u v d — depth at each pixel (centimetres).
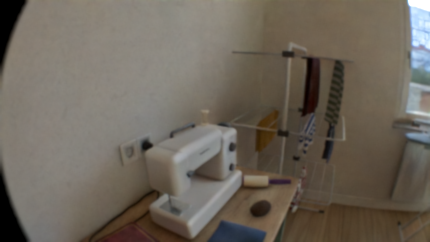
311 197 204.9
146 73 77.7
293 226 168.1
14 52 28.1
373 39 152.2
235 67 147.2
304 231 161.3
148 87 79.9
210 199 71.8
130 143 73.6
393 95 155.9
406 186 155.4
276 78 193.3
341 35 162.5
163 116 90.4
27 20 29.2
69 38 44.6
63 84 46.1
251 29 162.6
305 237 154.3
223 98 138.0
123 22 62.2
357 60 162.4
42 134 40.7
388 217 163.4
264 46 190.3
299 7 169.7
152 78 81.1
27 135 35.7
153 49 78.6
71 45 45.9
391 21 141.1
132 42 68.2
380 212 172.9
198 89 111.9
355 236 148.1
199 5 99.4
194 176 85.6
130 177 75.5
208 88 120.5
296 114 193.9
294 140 200.1
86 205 55.7
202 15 103.5
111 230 59.0
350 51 162.9
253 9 160.6
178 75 95.6
